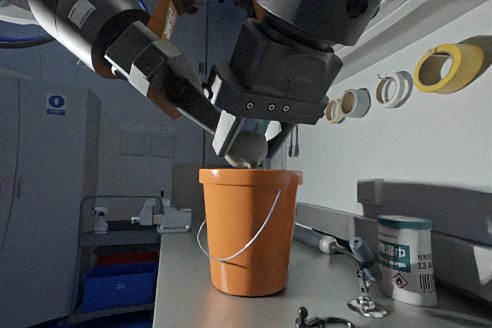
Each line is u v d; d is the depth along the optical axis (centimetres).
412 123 78.2
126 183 266.5
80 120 218.0
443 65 70.9
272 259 59.9
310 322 43.5
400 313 55.1
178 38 287.4
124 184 266.0
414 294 59.0
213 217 62.1
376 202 86.5
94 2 26.8
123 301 198.7
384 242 63.2
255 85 21.4
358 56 88.3
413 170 77.3
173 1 30.3
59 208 211.3
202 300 57.7
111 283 196.5
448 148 68.4
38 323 206.8
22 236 205.2
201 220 282.8
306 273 74.9
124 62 26.2
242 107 22.1
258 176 56.9
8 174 204.7
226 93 21.8
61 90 215.6
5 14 36.2
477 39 65.5
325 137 120.8
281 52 20.3
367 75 96.7
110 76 32.0
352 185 102.3
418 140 76.2
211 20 298.3
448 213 68.0
